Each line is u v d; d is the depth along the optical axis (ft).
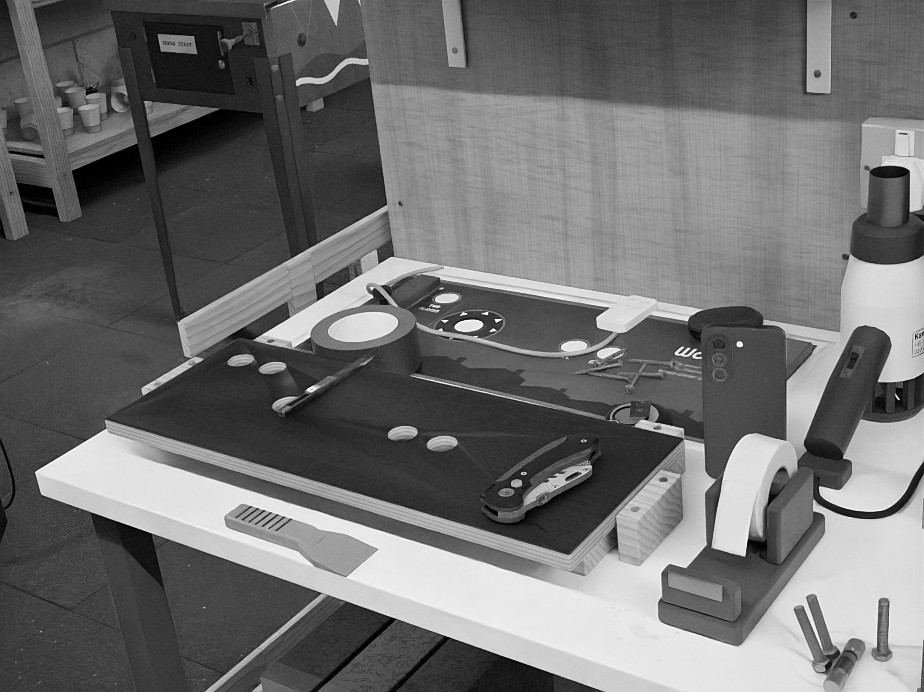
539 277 5.557
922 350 4.185
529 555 3.619
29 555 9.649
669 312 5.133
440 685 5.009
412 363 4.875
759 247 4.924
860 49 4.415
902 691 3.187
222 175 17.011
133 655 4.897
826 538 3.759
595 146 5.144
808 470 3.619
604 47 4.947
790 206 4.787
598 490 3.791
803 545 3.635
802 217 4.779
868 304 4.116
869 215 4.089
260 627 8.616
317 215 15.338
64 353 12.690
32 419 11.546
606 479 3.837
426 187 5.701
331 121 18.654
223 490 4.327
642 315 5.097
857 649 3.275
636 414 4.286
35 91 15.348
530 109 5.242
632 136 5.034
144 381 11.978
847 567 3.632
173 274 12.963
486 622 3.584
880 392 4.312
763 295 4.997
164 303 13.515
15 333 13.232
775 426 3.941
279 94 11.070
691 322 4.883
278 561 3.988
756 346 3.849
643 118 4.977
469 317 5.298
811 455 4.037
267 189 16.340
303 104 11.295
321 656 5.233
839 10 4.402
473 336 5.142
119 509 4.362
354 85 20.231
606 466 3.899
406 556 3.893
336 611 5.479
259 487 4.321
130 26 11.702
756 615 3.428
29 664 8.524
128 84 12.006
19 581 9.368
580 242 5.368
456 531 3.743
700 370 4.705
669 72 4.840
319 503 4.198
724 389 3.939
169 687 4.943
